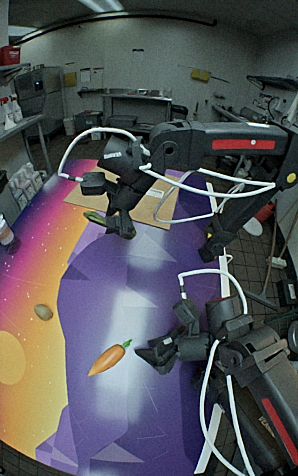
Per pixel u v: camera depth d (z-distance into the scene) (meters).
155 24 1.247
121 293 0.431
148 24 1.260
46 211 0.604
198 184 0.780
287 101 1.037
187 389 0.270
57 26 1.160
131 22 1.241
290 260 1.205
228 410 0.134
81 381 0.272
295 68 0.652
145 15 1.080
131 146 0.240
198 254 0.524
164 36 1.440
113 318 0.386
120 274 0.466
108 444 0.159
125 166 0.258
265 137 0.185
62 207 0.621
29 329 0.334
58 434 0.156
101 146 2.599
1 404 0.165
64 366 0.290
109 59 1.910
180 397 0.257
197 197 0.711
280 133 0.173
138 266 0.486
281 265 1.243
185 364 0.314
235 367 0.143
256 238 1.514
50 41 1.433
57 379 0.264
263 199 0.284
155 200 0.669
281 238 1.402
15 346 0.294
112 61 1.945
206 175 2.198
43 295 0.402
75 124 2.916
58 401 0.225
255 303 1.072
